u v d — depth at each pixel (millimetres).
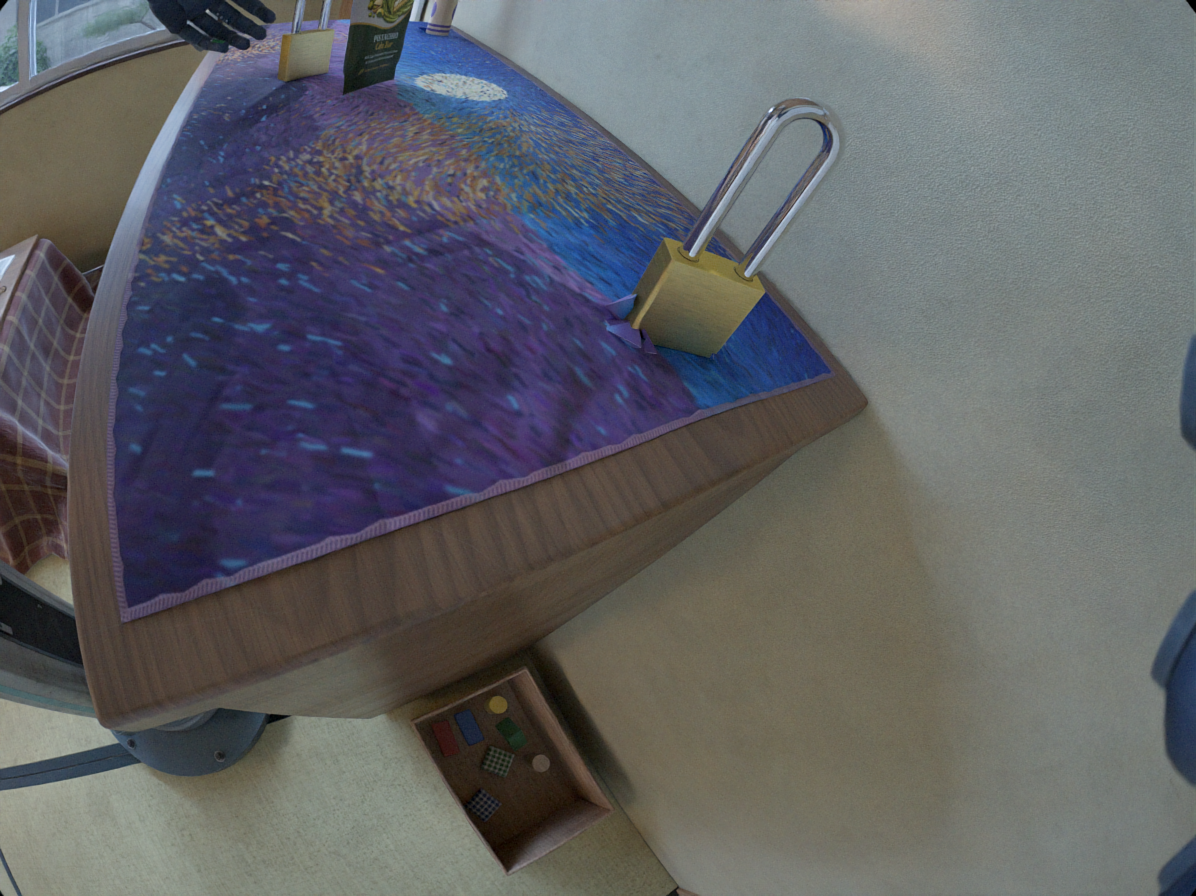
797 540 379
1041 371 189
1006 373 209
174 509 102
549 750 929
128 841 375
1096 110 97
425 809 769
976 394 230
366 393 150
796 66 244
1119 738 137
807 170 153
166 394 116
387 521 131
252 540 110
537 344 193
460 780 832
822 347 301
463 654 374
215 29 203
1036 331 186
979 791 243
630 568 438
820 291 303
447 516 140
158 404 113
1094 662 168
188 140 187
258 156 199
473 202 238
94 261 985
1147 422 132
